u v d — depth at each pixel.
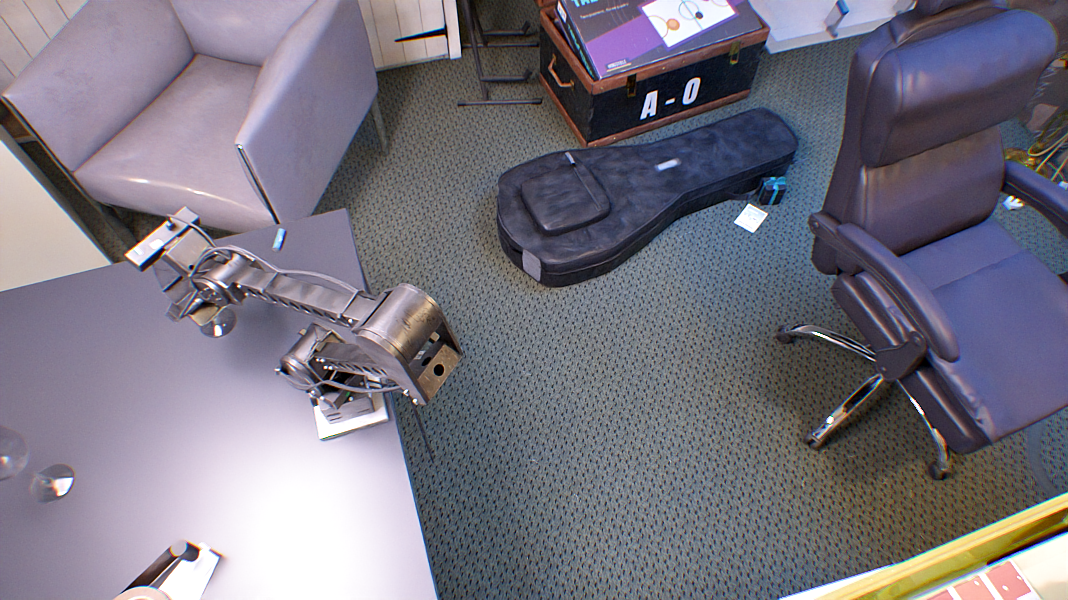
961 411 1.568
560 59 2.579
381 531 1.184
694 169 2.424
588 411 2.124
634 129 2.676
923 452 2.058
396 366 0.825
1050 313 1.660
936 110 1.470
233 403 1.305
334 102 2.108
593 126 2.567
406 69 2.913
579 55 2.494
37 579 1.144
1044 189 1.678
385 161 2.648
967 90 1.457
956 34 1.476
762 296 2.338
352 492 1.219
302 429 1.279
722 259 2.416
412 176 2.610
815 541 1.926
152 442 1.265
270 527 1.188
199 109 2.085
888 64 1.447
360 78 2.244
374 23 2.695
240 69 2.207
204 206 2.016
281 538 1.178
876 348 1.746
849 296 1.773
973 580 0.971
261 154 1.795
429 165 2.638
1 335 1.379
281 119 1.847
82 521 1.192
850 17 3.079
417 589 1.137
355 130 2.302
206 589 1.136
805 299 2.332
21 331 1.384
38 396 1.312
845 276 1.788
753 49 2.598
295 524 1.190
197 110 2.083
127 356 1.356
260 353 1.359
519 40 3.009
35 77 1.852
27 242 2.038
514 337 2.256
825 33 3.019
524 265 2.349
